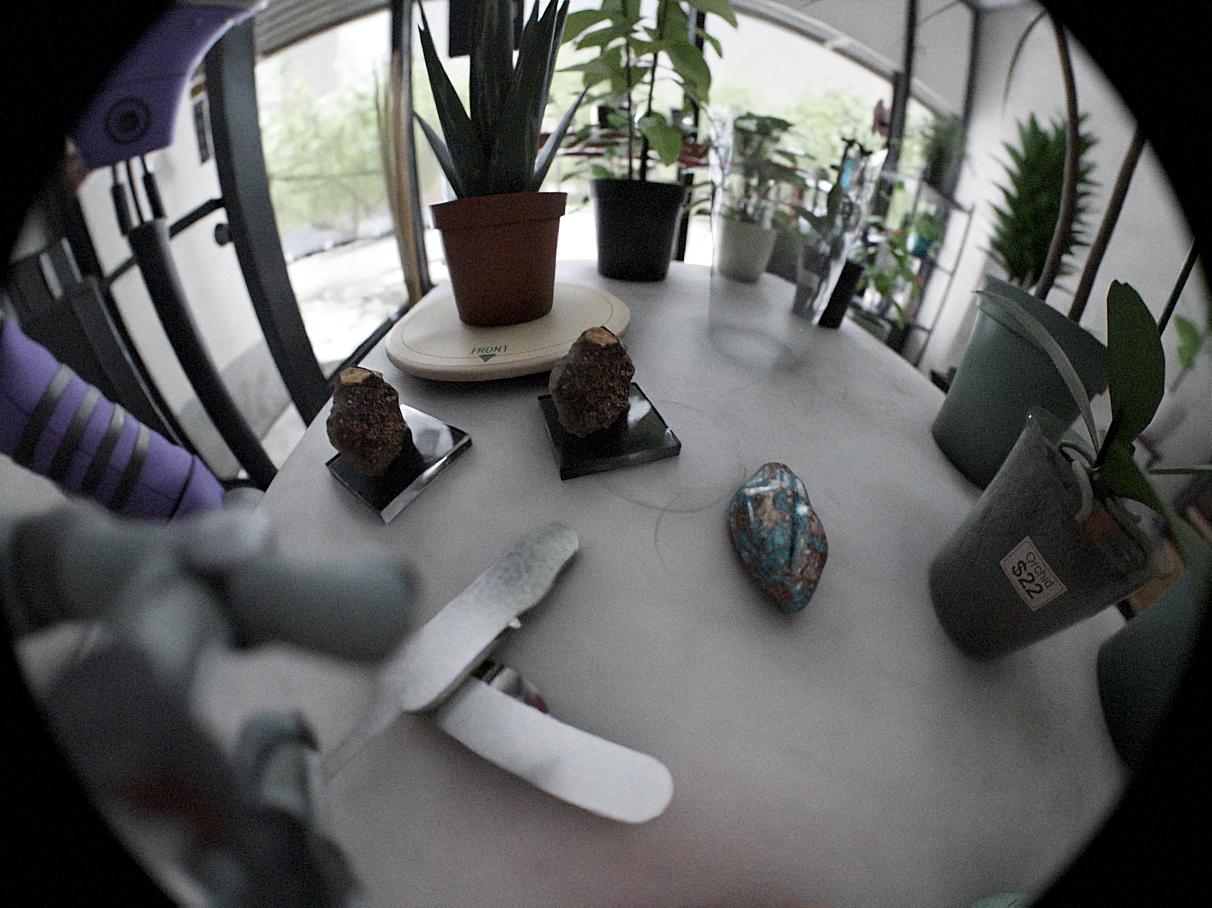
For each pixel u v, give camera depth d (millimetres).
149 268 135
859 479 204
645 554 162
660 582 151
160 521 145
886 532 169
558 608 140
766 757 89
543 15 94
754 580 151
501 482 193
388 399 182
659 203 432
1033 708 61
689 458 214
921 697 93
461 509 177
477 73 153
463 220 218
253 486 907
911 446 237
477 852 60
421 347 268
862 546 163
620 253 495
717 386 283
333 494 176
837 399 284
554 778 75
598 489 193
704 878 55
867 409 276
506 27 127
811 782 78
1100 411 455
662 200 425
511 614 120
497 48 139
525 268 266
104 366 115
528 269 268
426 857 54
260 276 455
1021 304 120
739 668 119
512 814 74
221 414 294
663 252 501
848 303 419
